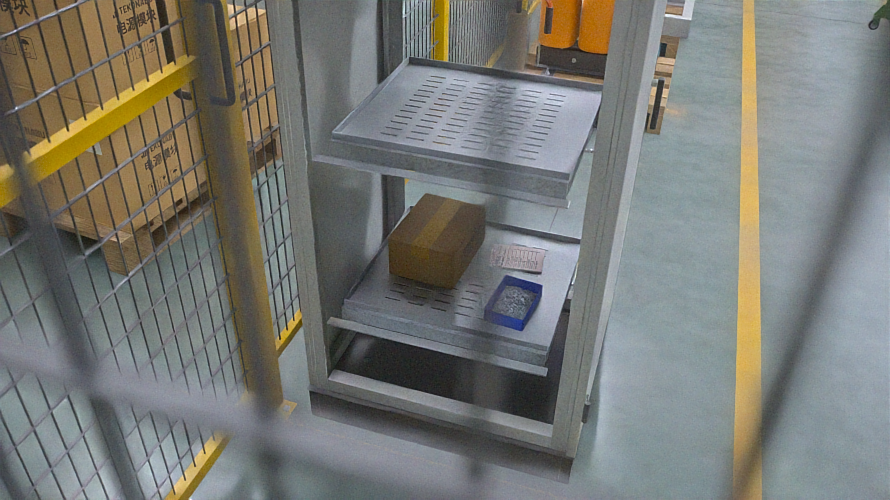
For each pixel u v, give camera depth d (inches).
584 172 123.55
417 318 71.59
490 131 3.58
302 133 61.25
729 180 122.55
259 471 74.22
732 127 138.34
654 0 46.78
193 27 3.78
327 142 71.01
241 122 62.36
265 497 71.78
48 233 5.14
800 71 161.33
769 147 132.30
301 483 73.20
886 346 90.82
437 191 117.73
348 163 62.70
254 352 5.02
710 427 80.00
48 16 42.13
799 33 181.02
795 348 3.71
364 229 84.87
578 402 67.30
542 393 78.19
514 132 3.63
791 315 3.65
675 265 103.38
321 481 73.45
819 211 115.51
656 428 79.78
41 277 5.32
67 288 5.42
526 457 73.47
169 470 64.06
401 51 79.38
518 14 3.23
